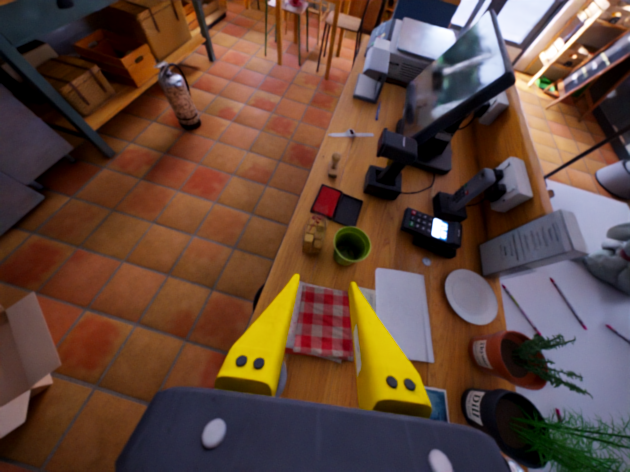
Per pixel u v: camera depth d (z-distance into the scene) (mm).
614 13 2540
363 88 920
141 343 1155
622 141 2603
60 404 1011
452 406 447
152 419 58
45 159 1383
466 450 60
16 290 1190
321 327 469
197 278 1341
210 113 2026
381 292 531
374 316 115
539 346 403
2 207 1235
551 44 3077
